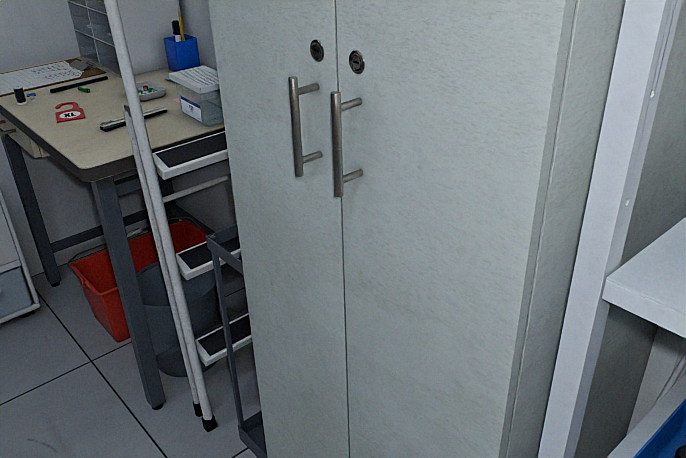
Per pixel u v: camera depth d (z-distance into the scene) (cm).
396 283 84.2
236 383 154.0
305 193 93.5
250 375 184.6
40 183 221.4
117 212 142.9
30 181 205.7
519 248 65.7
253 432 165.8
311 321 106.4
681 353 102.8
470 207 68.9
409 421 94.1
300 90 80.0
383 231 82.3
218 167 214.6
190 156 137.5
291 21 81.3
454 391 83.0
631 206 57.0
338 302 97.4
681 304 54.9
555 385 68.6
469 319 75.6
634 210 80.0
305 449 128.0
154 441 164.8
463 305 75.5
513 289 68.4
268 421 138.2
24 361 192.2
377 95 73.9
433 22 63.7
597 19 56.5
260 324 122.9
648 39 48.2
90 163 132.9
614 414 109.9
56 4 203.5
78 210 234.4
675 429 86.0
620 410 111.6
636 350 104.2
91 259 203.0
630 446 86.1
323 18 76.3
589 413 99.7
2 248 193.1
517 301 68.6
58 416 172.7
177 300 147.8
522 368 74.8
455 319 77.6
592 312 61.4
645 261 60.8
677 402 92.7
